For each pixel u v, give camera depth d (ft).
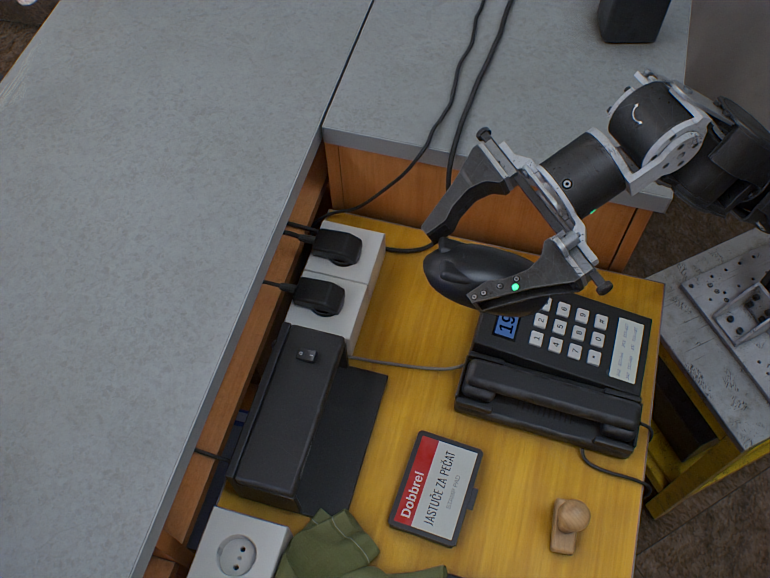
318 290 2.827
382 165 2.989
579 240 1.845
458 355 2.933
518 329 2.815
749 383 3.827
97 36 3.147
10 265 2.586
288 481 2.416
